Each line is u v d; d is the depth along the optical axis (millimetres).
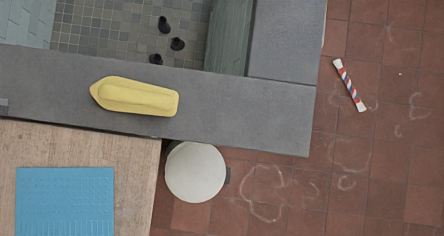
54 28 1429
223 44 923
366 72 1500
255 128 540
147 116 540
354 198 1477
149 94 459
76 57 544
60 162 573
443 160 1485
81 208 566
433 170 1483
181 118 540
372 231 1471
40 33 1309
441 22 1511
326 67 1501
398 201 1477
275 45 546
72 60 544
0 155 573
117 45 1428
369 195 1477
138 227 569
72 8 1433
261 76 544
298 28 547
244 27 667
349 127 1490
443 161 1484
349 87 1468
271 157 1483
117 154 574
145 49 1426
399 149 1486
